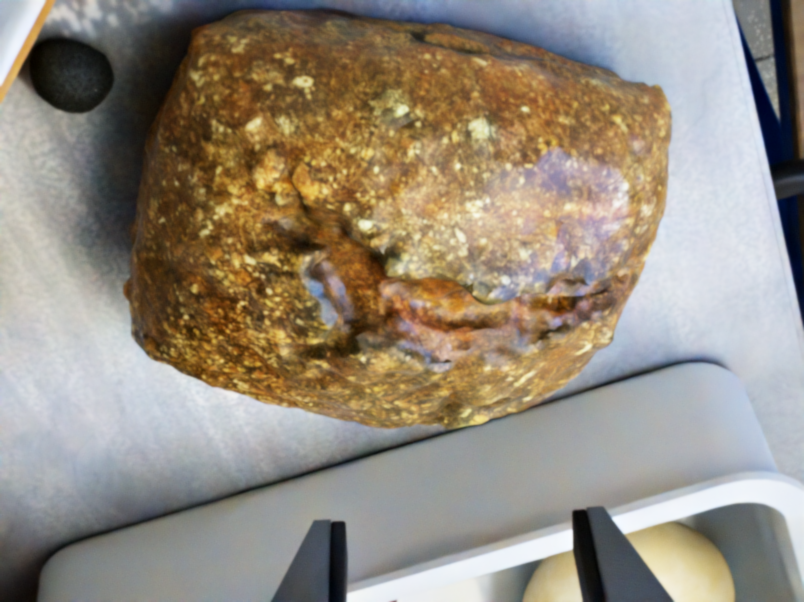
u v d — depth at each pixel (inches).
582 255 23.31
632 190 23.53
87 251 26.32
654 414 28.41
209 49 22.65
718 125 25.99
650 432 28.18
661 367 29.21
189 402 28.60
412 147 22.34
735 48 25.11
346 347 23.21
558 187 22.89
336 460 29.86
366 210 22.39
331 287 22.99
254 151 22.46
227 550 29.17
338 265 22.95
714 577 30.69
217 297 23.43
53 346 27.50
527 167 22.69
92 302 26.99
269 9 23.88
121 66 24.23
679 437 27.93
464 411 25.04
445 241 22.56
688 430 27.97
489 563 27.27
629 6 24.44
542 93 23.06
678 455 27.70
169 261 23.80
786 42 34.28
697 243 27.48
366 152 22.30
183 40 24.06
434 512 28.41
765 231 27.47
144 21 23.79
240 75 22.47
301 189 22.36
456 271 22.62
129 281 25.09
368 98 22.40
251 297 23.13
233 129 22.48
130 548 29.84
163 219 23.56
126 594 29.17
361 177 22.34
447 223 22.55
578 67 24.28
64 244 26.19
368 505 28.92
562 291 23.98
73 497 29.80
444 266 22.60
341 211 22.39
